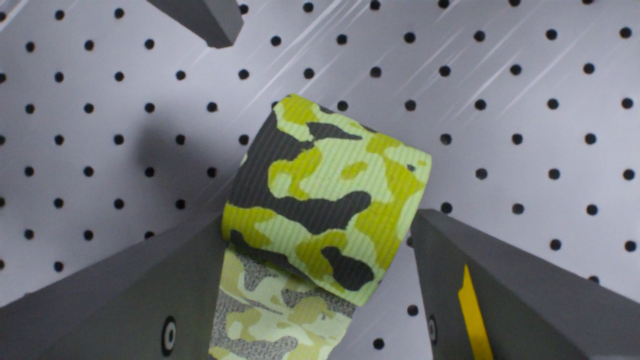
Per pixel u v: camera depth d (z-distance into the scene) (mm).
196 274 112
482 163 220
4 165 244
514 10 220
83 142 240
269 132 122
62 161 241
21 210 243
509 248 92
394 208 117
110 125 239
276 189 119
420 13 224
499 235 218
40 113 243
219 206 232
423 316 221
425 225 125
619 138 214
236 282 149
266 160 120
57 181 241
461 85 221
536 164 217
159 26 237
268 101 231
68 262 239
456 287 96
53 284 76
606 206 214
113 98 239
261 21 232
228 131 232
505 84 219
